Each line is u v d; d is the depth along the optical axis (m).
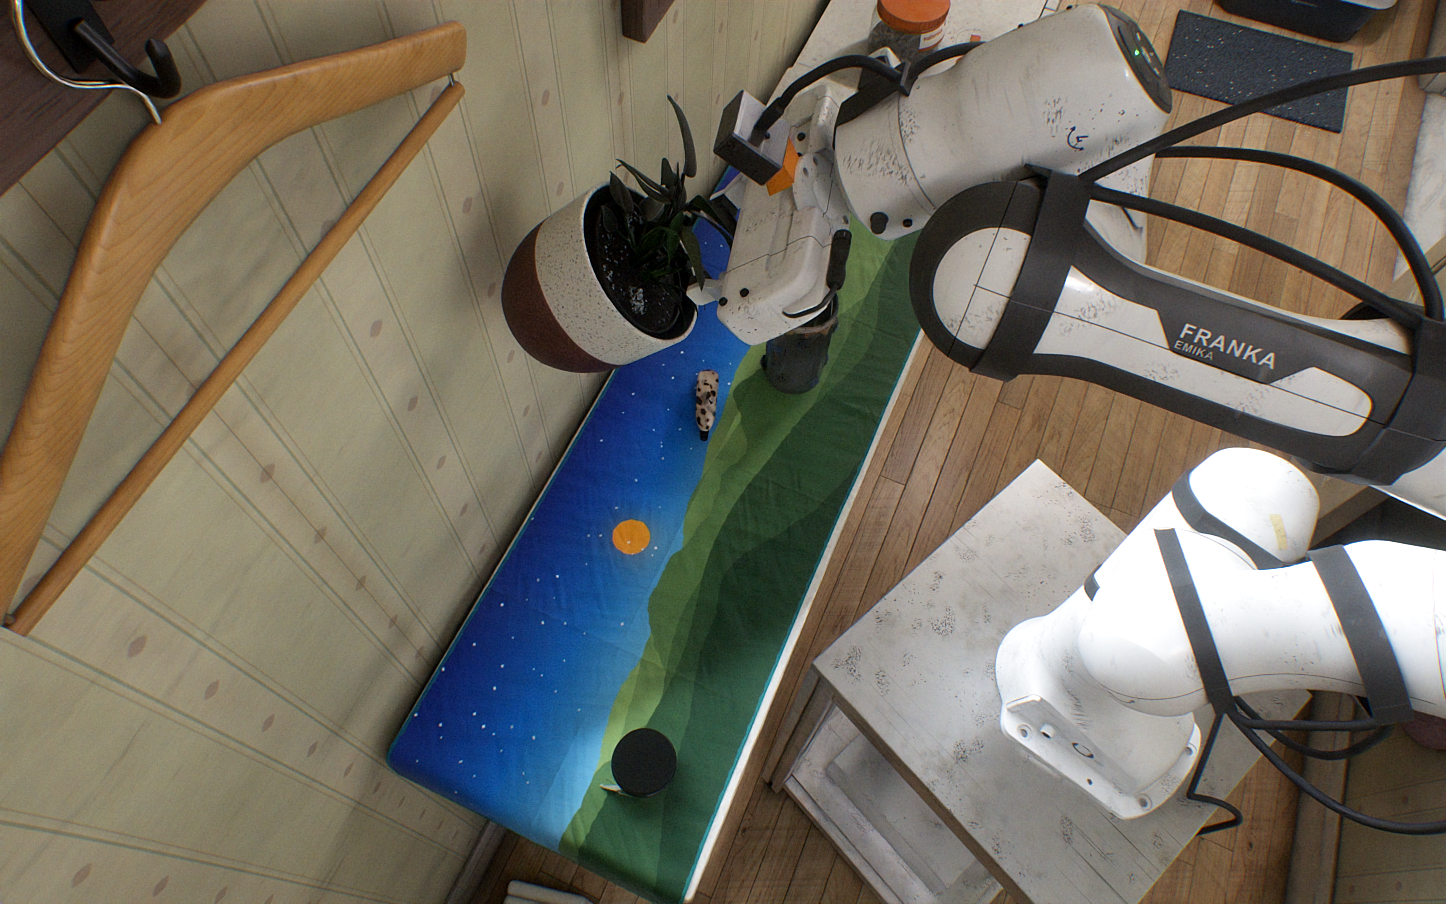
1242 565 0.769
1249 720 0.730
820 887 1.728
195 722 0.710
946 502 2.075
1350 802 1.693
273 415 0.653
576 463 1.199
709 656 1.094
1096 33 0.532
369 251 0.683
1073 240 0.489
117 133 0.459
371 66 0.554
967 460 2.123
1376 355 0.457
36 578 0.518
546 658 1.087
